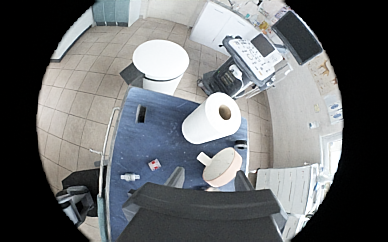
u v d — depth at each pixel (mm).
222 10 1026
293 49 691
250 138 1604
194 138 407
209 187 402
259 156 1593
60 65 828
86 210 400
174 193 67
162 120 449
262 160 1601
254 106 1832
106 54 1160
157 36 1536
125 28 1376
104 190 395
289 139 1394
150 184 74
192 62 1598
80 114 897
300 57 673
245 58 808
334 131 655
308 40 497
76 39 952
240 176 108
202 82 1371
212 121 284
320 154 795
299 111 1273
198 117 325
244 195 61
